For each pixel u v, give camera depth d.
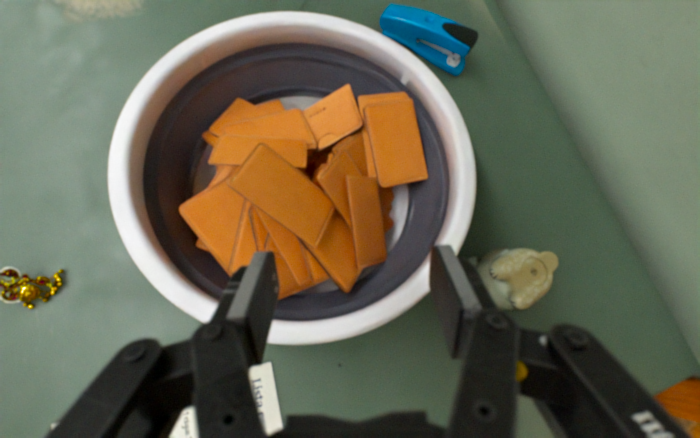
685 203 0.421
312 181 0.357
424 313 0.409
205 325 0.097
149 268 0.275
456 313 0.103
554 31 0.520
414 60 0.375
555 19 0.513
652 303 0.454
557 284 0.444
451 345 0.110
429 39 0.487
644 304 0.452
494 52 0.548
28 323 0.351
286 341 0.274
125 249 0.385
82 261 0.375
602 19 0.451
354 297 0.338
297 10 0.519
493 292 0.365
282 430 0.072
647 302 0.453
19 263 0.366
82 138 0.416
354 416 0.366
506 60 0.546
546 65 0.550
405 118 0.387
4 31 0.443
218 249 0.331
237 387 0.074
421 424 0.072
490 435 0.063
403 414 0.074
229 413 0.069
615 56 0.449
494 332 0.091
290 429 0.072
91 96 0.433
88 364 0.348
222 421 0.068
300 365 0.374
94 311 0.362
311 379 0.371
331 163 0.335
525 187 0.481
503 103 0.520
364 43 0.382
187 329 0.369
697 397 0.461
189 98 0.365
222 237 0.332
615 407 0.072
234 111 0.398
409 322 0.404
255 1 0.513
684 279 0.447
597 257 0.463
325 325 0.281
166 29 0.478
